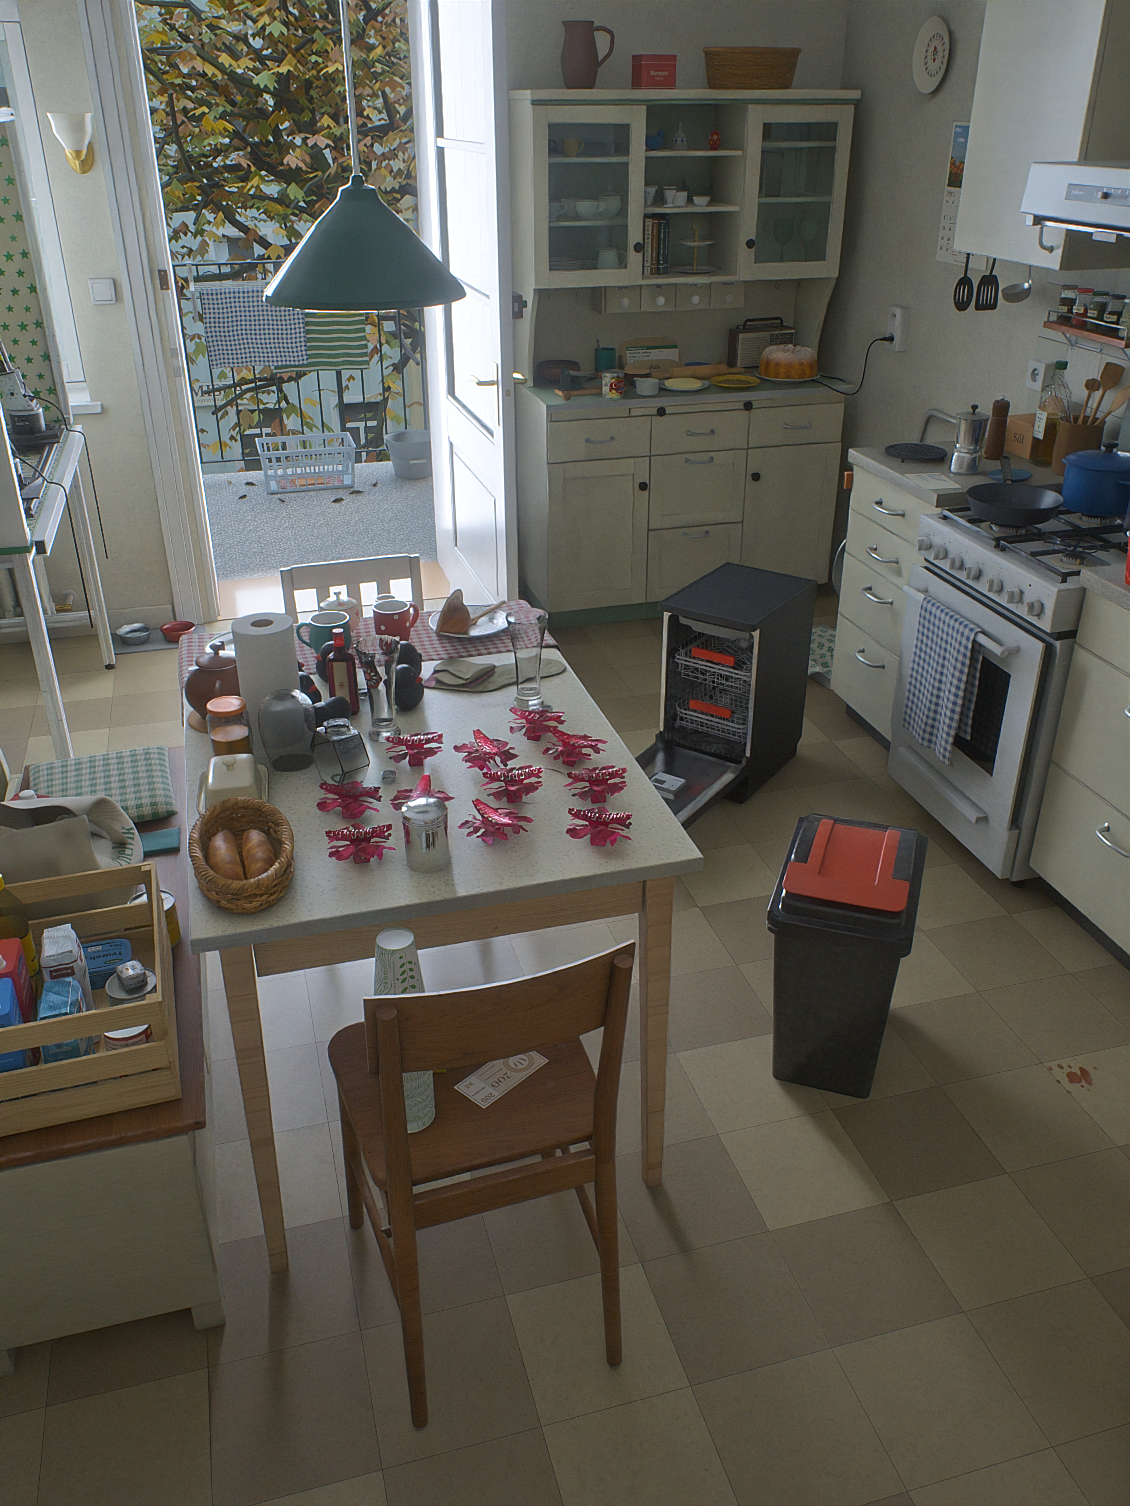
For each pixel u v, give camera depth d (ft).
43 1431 6.328
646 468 15.068
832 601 16.724
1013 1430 6.326
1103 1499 6.015
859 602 12.574
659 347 15.786
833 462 15.731
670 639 11.785
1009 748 9.980
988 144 10.854
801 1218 7.524
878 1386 6.543
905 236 14.292
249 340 20.133
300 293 6.229
